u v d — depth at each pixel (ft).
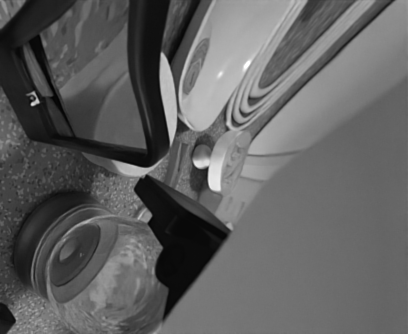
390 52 1.155
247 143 0.854
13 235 0.652
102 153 0.378
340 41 1.192
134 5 0.199
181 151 0.886
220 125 1.004
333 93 1.177
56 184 0.656
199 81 0.744
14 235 0.654
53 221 0.592
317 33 1.058
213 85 0.755
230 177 0.914
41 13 0.270
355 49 1.203
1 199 0.585
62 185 0.669
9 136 0.522
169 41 0.637
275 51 0.961
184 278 0.172
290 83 1.134
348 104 1.143
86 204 0.622
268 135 1.236
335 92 1.176
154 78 0.233
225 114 0.980
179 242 0.194
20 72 0.367
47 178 0.631
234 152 0.833
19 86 0.400
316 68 1.218
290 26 0.904
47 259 0.634
